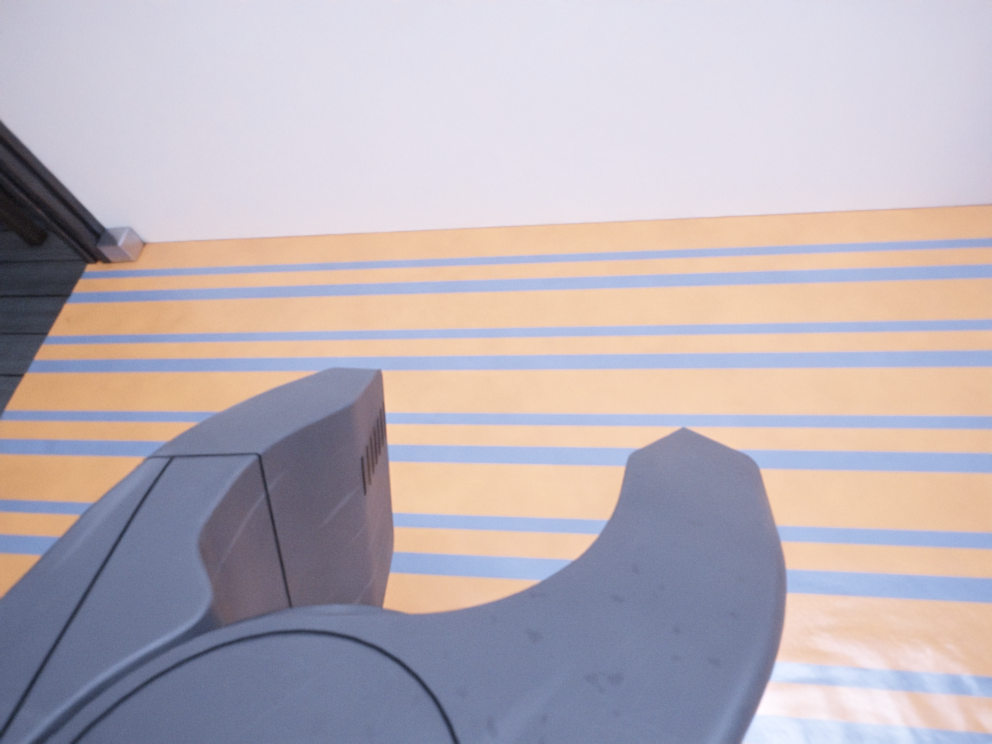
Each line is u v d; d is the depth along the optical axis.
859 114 0.440
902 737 0.323
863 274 0.484
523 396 0.468
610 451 0.434
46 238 1.916
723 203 0.524
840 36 0.392
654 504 0.085
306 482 0.104
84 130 0.507
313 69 0.442
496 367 0.486
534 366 0.482
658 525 0.080
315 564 0.113
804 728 0.331
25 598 0.063
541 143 0.483
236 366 0.525
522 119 0.465
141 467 0.084
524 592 0.067
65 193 0.566
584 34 0.404
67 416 0.522
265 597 0.096
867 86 0.421
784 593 0.073
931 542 0.372
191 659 0.058
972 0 0.368
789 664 0.348
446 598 0.395
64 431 0.513
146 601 0.064
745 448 0.421
